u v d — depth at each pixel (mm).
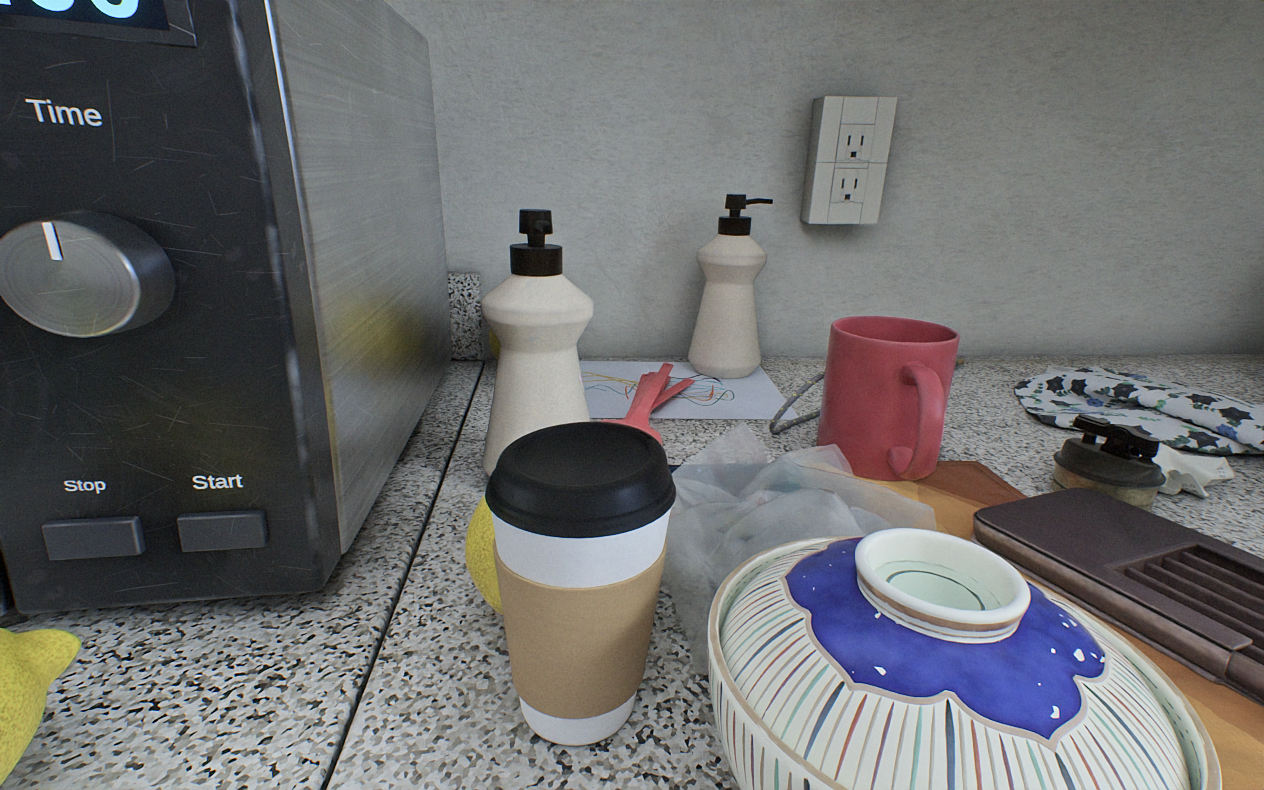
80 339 273
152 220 262
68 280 245
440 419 559
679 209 711
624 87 670
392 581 351
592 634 233
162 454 290
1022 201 753
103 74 247
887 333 519
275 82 274
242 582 311
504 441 426
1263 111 754
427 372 548
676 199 708
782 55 678
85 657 303
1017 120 726
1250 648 312
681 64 670
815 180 685
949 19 688
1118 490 442
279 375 285
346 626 319
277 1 278
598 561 222
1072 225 768
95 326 251
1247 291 817
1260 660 309
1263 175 776
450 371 682
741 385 666
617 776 248
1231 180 773
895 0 676
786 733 182
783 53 678
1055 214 762
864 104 669
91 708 277
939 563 220
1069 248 776
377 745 259
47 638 249
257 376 284
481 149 672
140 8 242
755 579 235
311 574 314
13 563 297
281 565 311
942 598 206
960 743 167
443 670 293
